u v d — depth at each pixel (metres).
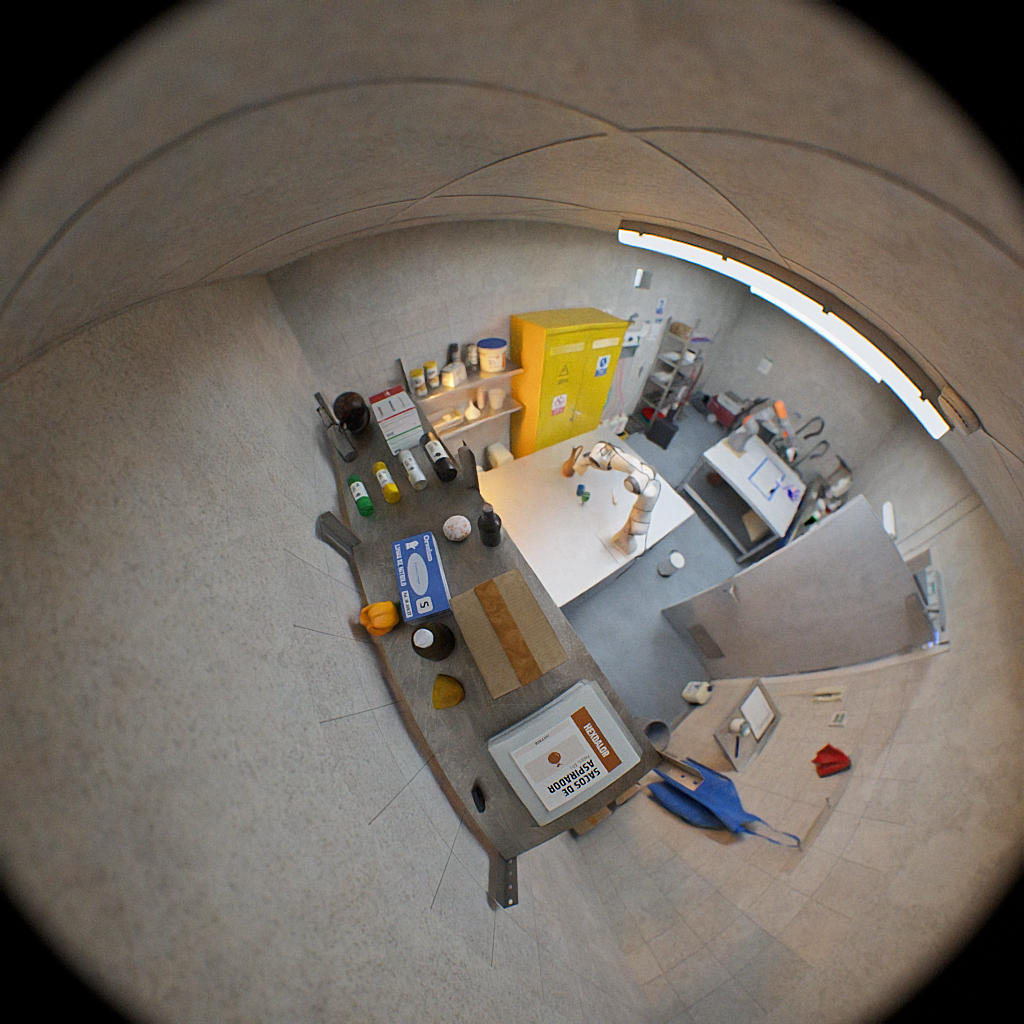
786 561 0.996
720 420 3.761
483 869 0.292
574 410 2.175
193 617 0.167
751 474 2.283
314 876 0.083
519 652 0.494
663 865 0.510
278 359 0.700
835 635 0.740
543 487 2.123
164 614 0.127
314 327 1.032
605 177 0.172
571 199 0.360
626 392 3.178
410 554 0.683
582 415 2.354
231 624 0.224
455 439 2.386
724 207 0.132
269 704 0.217
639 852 0.675
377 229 0.636
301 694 0.286
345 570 0.712
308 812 0.151
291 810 0.135
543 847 0.605
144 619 0.100
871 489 1.342
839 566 0.689
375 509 0.895
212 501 0.262
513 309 1.593
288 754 0.192
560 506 2.025
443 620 0.661
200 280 0.174
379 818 0.235
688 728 1.535
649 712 1.851
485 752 0.493
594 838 0.959
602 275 1.585
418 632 0.514
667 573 2.447
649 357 2.780
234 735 0.141
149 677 0.081
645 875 0.503
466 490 0.879
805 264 0.152
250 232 0.133
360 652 0.545
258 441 0.457
